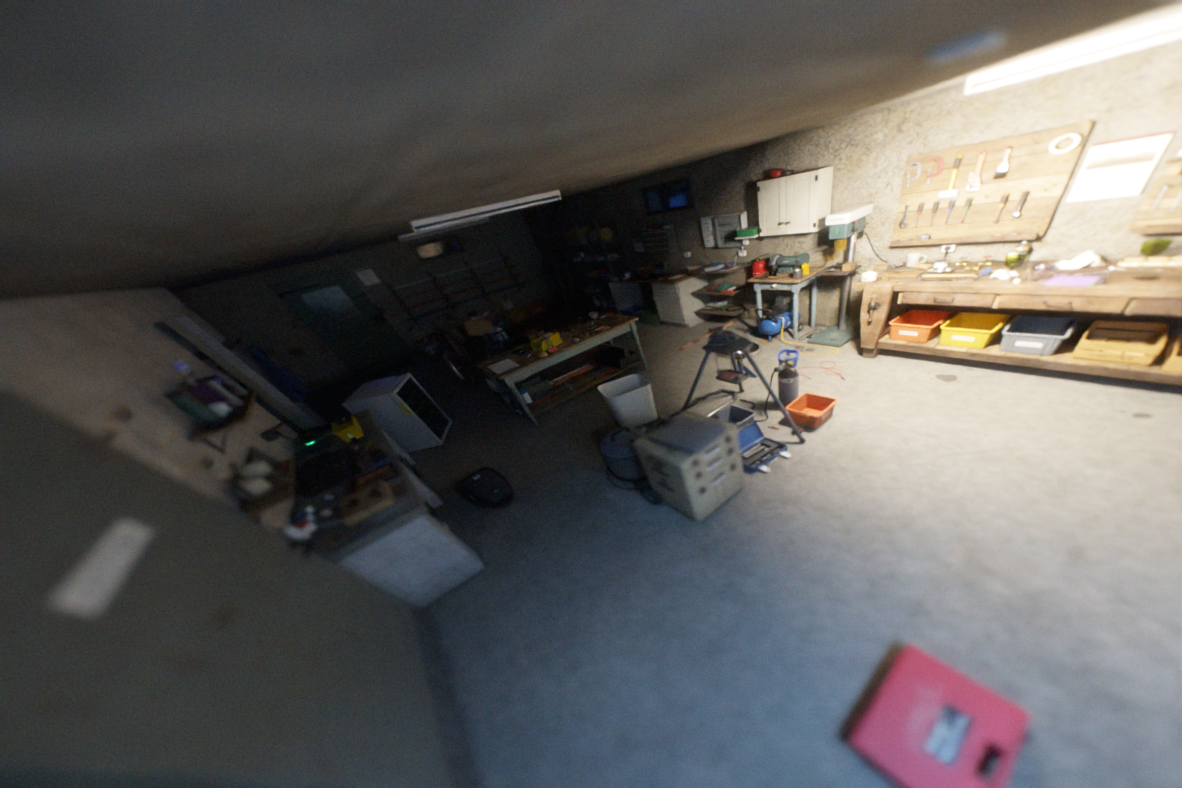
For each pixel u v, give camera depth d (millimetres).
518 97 518
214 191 619
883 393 2849
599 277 5885
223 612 970
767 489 2262
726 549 1963
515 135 742
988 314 2869
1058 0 716
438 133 598
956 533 1777
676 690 1465
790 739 1273
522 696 1562
